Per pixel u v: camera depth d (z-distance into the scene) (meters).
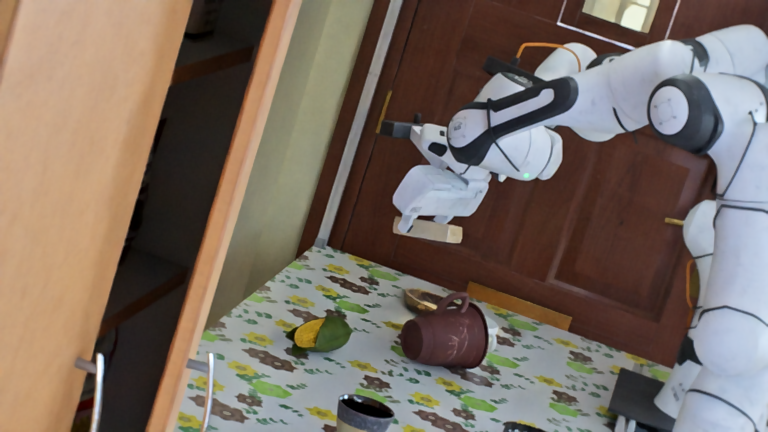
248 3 2.023
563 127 4.134
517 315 3.882
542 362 3.605
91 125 1.481
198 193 2.070
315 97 4.237
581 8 4.088
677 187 4.106
